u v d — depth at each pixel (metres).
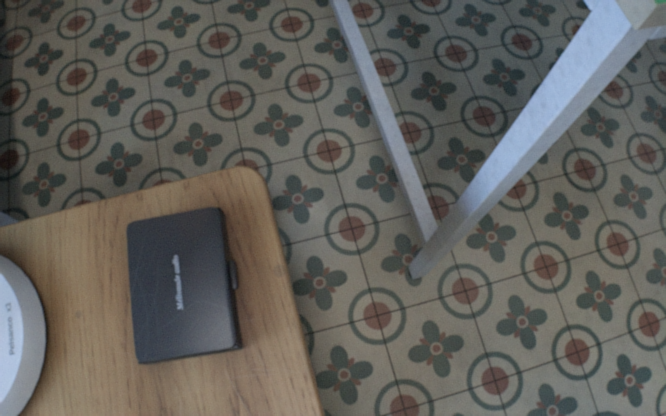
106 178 1.082
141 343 0.342
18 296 0.354
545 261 1.029
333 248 1.034
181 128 1.128
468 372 0.949
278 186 1.080
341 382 0.941
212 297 0.355
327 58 1.200
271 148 1.112
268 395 0.355
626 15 0.239
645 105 1.174
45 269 0.385
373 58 1.202
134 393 0.353
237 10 1.252
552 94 0.349
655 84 1.199
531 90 1.179
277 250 0.394
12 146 1.110
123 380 0.356
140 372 0.359
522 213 1.066
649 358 0.956
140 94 1.160
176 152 1.106
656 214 1.070
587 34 0.289
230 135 1.122
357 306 0.993
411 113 1.148
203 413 0.350
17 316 0.347
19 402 0.335
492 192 0.513
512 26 1.249
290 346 0.368
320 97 1.160
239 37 1.221
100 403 0.350
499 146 0.460
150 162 1.097
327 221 1.054
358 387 0.938
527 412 0.921
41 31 1.234
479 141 1.126
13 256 0.388
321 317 0.984
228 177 0.415
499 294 1.004
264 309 0.377
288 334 0.371
